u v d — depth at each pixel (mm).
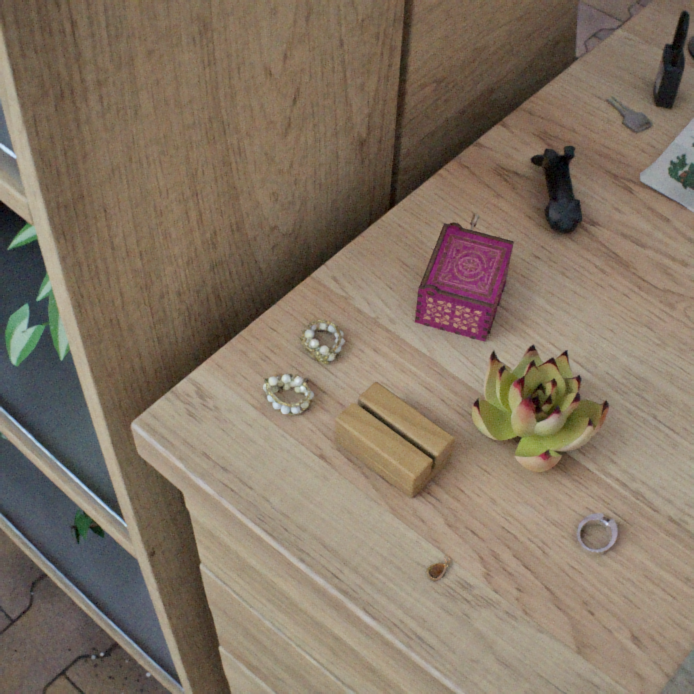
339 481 682
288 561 654
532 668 610
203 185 708
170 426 703
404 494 678
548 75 1050
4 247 1189
